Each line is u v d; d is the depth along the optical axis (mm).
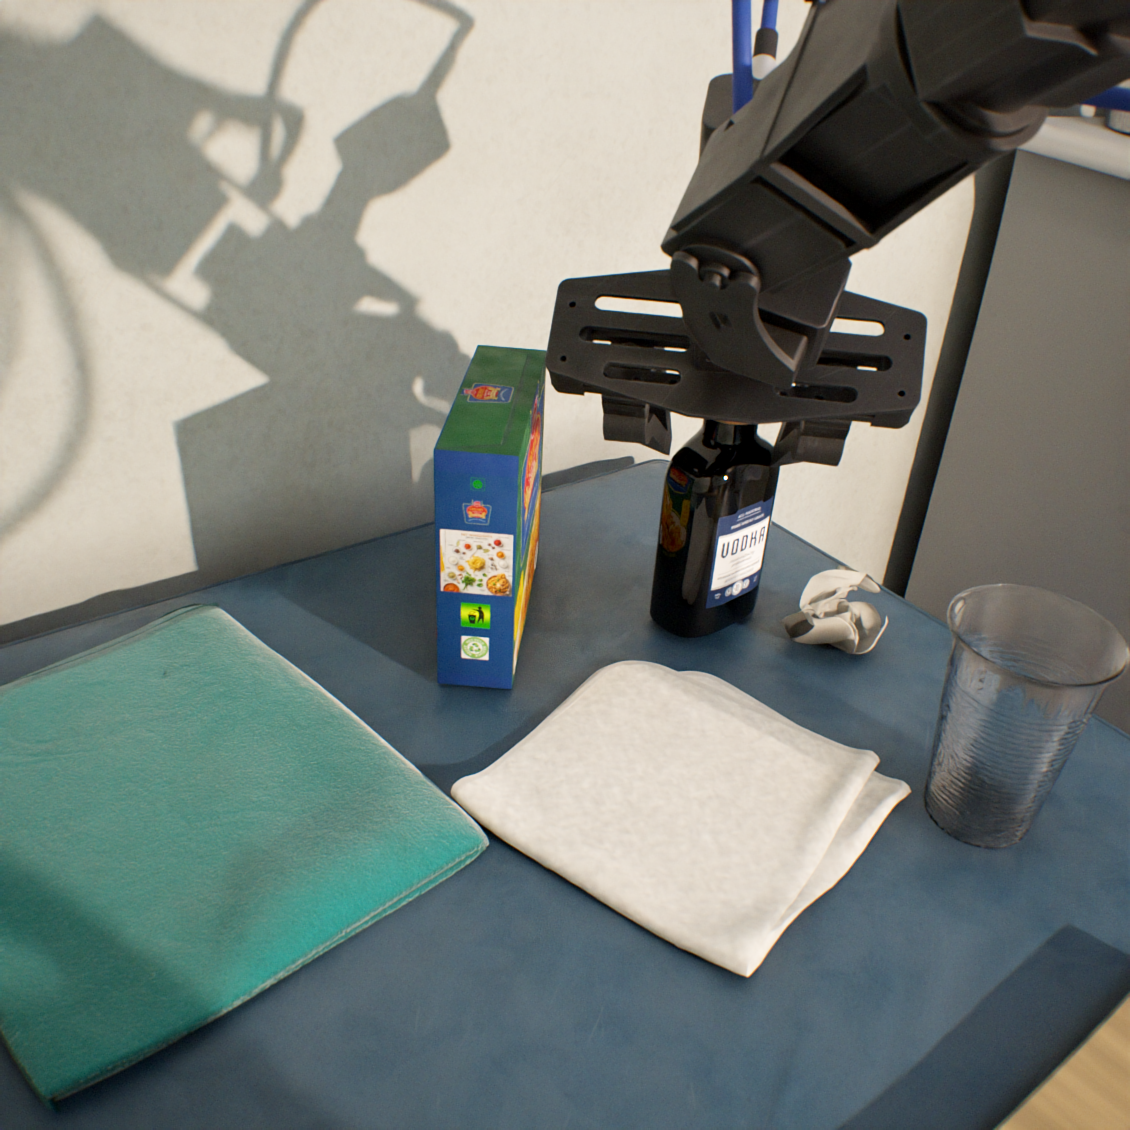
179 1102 332
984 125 230
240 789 448
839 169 274
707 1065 357
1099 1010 380
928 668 557
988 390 949
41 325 514
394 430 664
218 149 526
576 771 469
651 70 655
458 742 489
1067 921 417
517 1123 335
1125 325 829
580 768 471
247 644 529
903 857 443
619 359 433
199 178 527
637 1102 344
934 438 1047
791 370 361
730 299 333
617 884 411
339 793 448
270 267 570
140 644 526
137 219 518
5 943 371
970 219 919
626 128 664
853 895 424
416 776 455
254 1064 347
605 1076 351
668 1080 351
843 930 409
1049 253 866
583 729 493
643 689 521
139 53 482
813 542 1005
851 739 505
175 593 626
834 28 268
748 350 361
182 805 439
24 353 515
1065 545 929
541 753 478
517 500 466
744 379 425
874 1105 346
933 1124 339
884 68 231
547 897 414
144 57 484
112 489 574
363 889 401
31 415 530
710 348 371
